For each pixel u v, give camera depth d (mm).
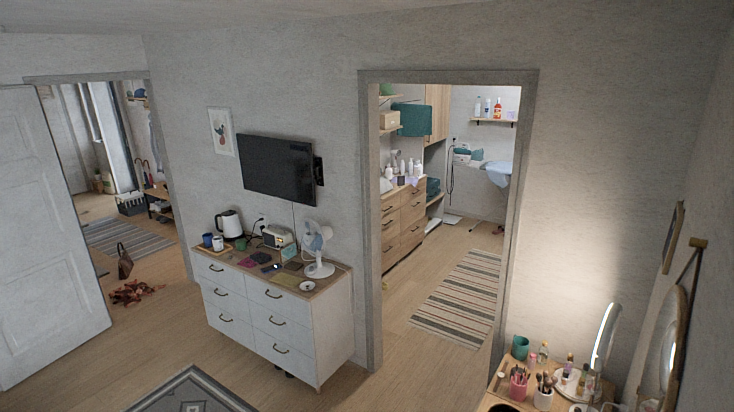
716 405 569
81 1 1369
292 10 1836
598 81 1558
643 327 1683
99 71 3141
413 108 4284
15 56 2715
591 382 1773
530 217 1888
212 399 2756
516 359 2012
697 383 690
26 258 2879
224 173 3268
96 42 3087
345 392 2787
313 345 2526
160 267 4538
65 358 3187
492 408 1671
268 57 2559
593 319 1867
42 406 2748
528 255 1955
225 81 2887
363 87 2197
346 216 2603
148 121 5721
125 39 3249
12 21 1946
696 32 1350
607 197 1669
